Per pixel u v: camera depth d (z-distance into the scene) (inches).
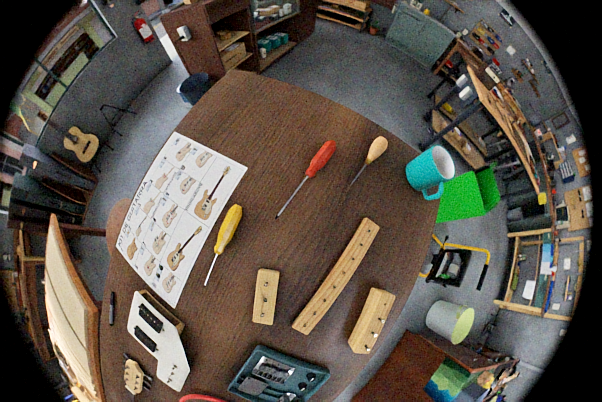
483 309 39.37
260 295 9.95
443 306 36.39
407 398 18.98
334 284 10.59
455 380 12.14
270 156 12.59
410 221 12.03
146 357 8.60
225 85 14.05
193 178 12.08
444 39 39.52
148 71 50.22
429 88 61.00
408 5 33.41
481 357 16.30
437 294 41.81
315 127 13.21
